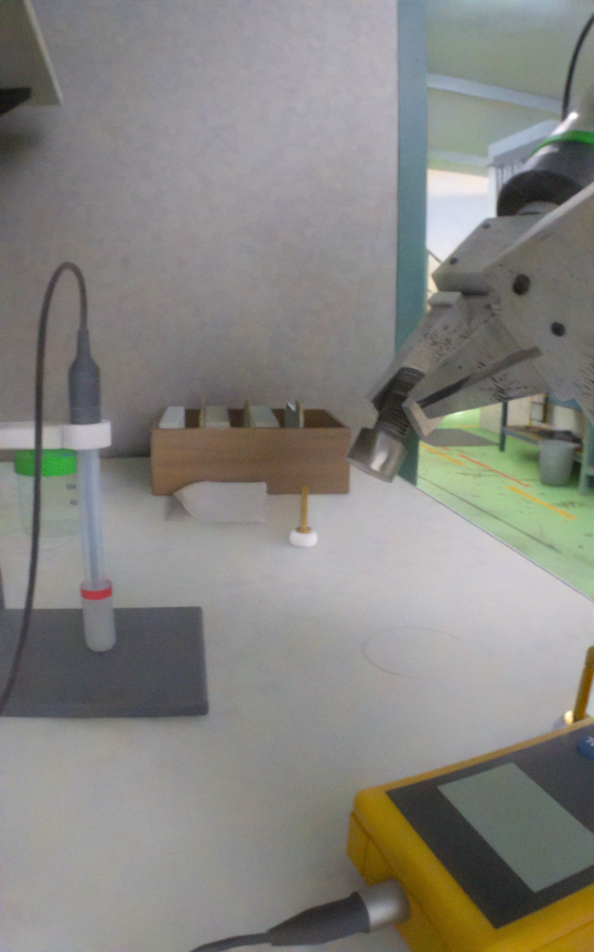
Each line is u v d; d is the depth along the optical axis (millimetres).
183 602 457
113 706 312
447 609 449
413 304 1008
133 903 199
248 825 243
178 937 186
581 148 410
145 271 915
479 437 6168
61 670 341
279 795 262
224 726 313
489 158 6153
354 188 947
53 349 912
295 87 891
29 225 863
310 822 246
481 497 4039
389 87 918
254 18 852
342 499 729
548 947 156
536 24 3249
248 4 844
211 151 892
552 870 172
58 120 834
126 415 957
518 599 464
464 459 5169
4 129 820
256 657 383
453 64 4069
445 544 584
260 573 513
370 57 900
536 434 5117
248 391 987
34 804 246
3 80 660
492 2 3049
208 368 967
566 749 234
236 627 421
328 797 261
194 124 877
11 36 541
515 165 5701
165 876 214
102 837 231
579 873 170
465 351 295
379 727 313
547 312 229
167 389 961
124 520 640
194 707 317
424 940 171
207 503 674
